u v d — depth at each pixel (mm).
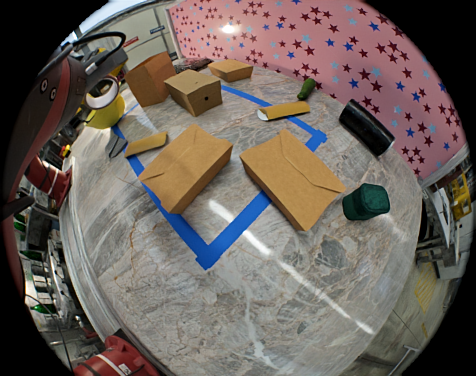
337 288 231
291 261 262
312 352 180
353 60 225
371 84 248
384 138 259
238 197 314
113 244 295
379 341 460
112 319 197
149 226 305
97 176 383
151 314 234
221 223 298
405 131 246
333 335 189
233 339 213
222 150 287
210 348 205
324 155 337
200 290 254
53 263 401
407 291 591
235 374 172
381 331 515
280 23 254
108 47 1279
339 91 388
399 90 159
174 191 261
